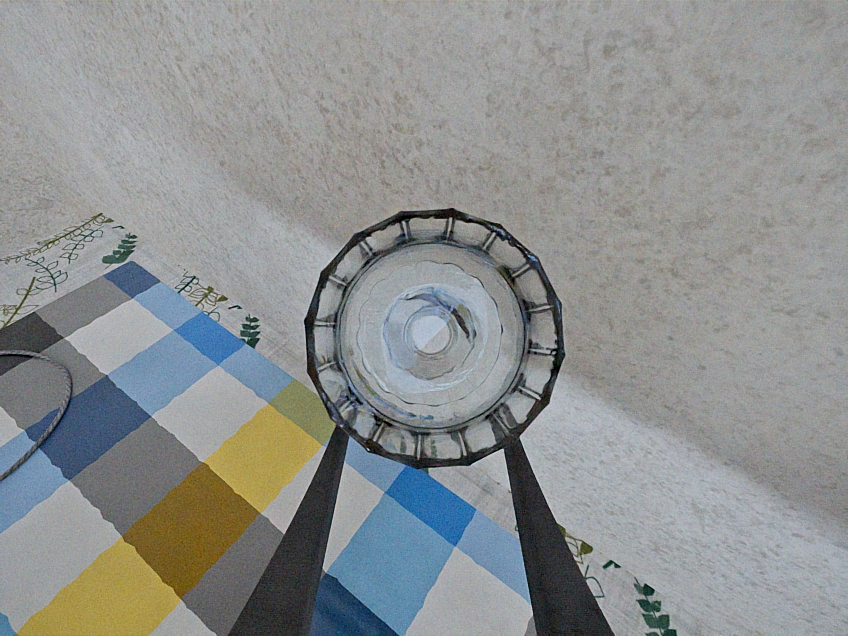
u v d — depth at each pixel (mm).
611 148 274
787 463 340
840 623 415
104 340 376
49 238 454
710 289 292
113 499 293
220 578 269
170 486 302
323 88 384
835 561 372
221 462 316
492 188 344
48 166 1049
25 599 253
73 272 426
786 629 469
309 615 105
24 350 362
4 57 783
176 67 494
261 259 671
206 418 337
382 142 382
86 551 271
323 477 132
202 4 408
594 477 506
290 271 638
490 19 269
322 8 335
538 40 261
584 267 339
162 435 325
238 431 333
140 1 459
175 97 533
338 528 294
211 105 499
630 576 292
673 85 236
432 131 345
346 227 491
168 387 352
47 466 303
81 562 267
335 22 336
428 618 265
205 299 419
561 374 431
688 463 403
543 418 493
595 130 273
